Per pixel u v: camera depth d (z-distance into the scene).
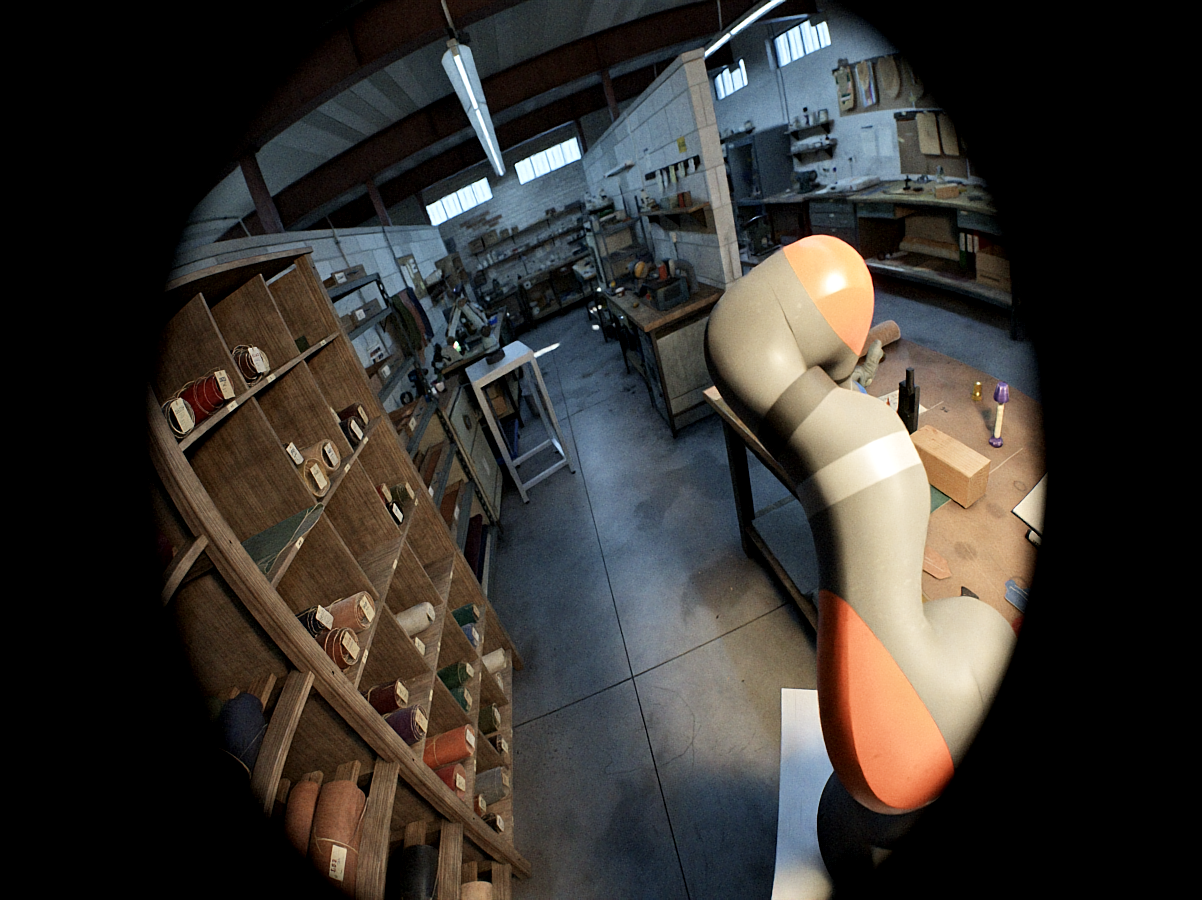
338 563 1.061
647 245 4.302
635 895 1.203
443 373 4.211
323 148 3.386
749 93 5.937
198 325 0.774
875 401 0.414
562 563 2.629
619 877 1.262
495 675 1.825
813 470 0.422
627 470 3.185
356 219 5.929
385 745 0.923
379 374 2.006
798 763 0.663
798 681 1.568
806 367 0.489
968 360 2.656
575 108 5.917
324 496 1.027
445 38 2.629
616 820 1.414
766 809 1.272
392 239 3.988
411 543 1.697
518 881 1.338
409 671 1.252
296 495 0.968
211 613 0.752
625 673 1.886
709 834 1.277
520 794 1.601
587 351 5.928
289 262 1.211
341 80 1.840
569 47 3.804
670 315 2.895
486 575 2.529
